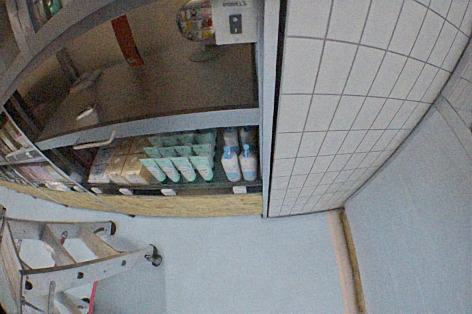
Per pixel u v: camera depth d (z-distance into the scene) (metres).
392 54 0.239
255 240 0.902
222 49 0.517
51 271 0.167
